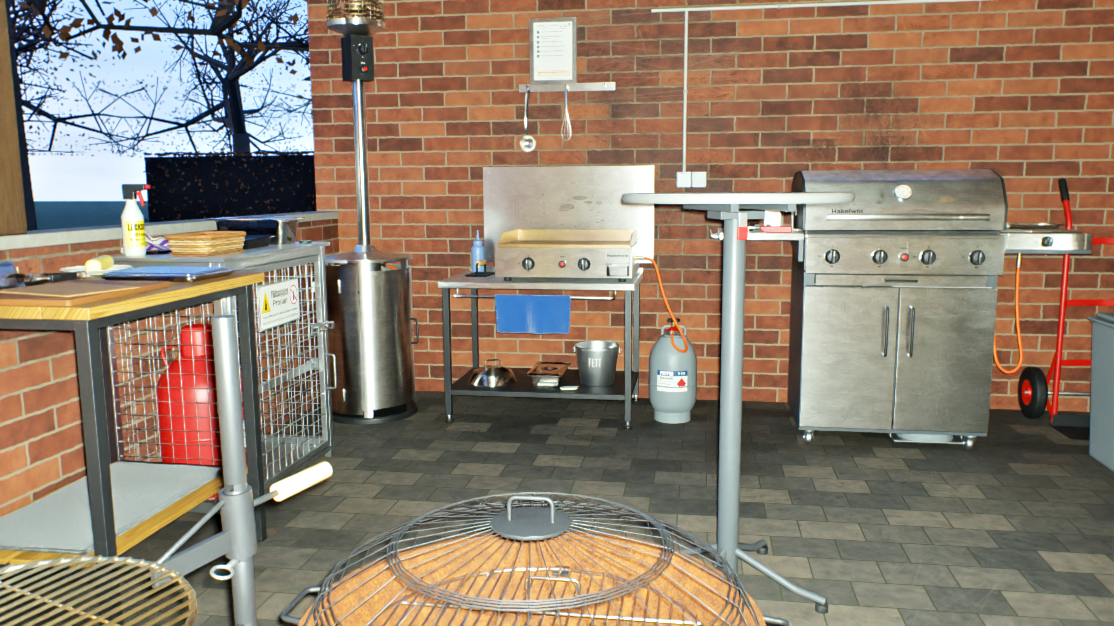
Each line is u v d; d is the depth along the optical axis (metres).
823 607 2.307
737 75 4.348
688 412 4.186
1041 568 2.573
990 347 3.562
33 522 2.305
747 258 4.472
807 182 3.637
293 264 3.300
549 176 4.563
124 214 2.861
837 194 2.095
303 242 3.464
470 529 2.889
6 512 2.516
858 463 3.548
